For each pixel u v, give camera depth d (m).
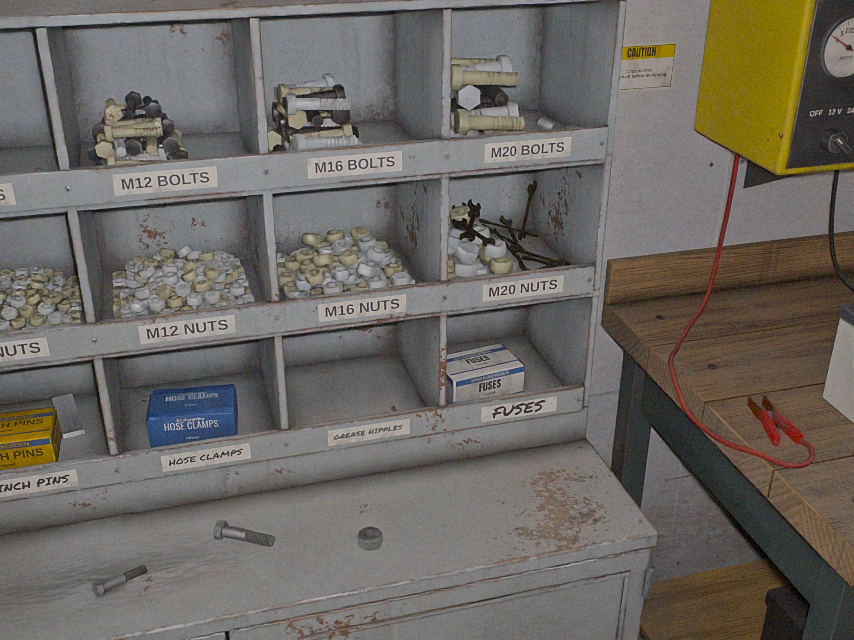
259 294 1.388
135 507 1.359
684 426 1.631
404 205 1.472
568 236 1.467
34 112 1.323
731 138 1.518
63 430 1.423
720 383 1.486
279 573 1.256
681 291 1.753
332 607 1.228
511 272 1.362
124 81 1.337
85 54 1.308
